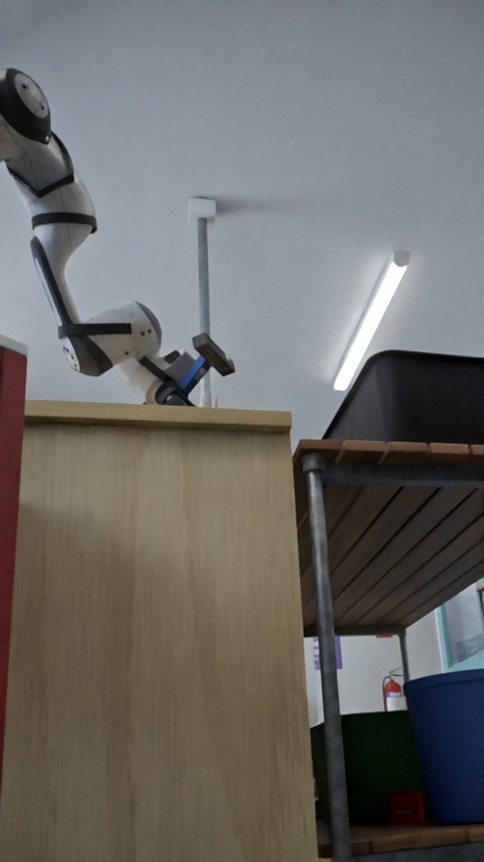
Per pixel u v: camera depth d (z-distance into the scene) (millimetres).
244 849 1055
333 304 4010
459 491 1513
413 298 4018
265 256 3609
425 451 1324
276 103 2818
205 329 3047
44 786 1020
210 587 1168
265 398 4894
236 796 1076
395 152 3082
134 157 2997
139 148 2958
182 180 3128
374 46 2634
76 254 3489
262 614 1174
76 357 1394
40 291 3714
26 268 3550
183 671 1115
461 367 1455
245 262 3638
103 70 2634
